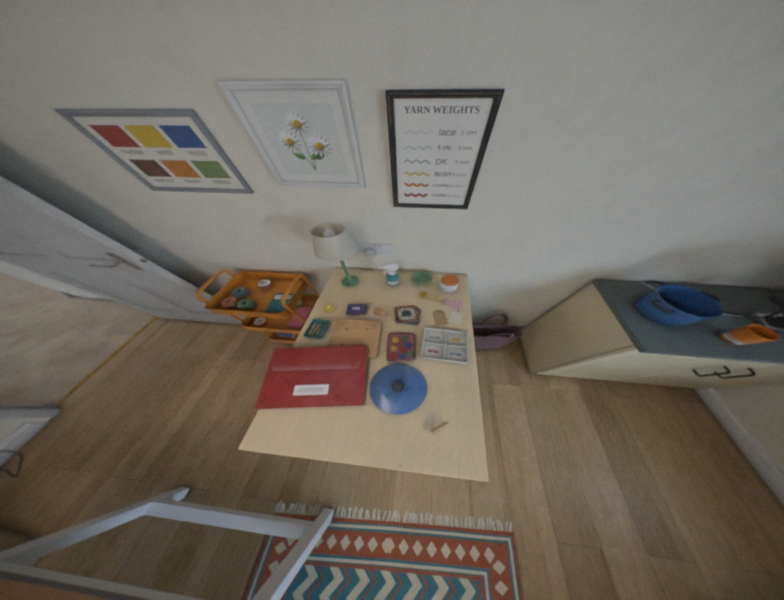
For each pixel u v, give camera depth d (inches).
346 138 23.27
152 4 16.49
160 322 73.23
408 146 23.38
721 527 39.77
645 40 15.79
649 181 24.64
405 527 40.04
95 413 54.13
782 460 42.61
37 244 38.14
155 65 19.68
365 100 20.50
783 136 19.93
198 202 34.03
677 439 49.04
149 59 19.35
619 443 48.66
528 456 47.24
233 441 49.76
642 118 19.74
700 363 35.31
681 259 35.08
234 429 51.40
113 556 38.24
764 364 32.78
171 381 59.43
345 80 19.09
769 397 44.96
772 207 25.98
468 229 33.69
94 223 41.34
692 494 42.83
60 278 50.67
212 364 62.68
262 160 26.82
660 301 32.11
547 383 57.90
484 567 36.74
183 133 24.37
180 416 53.44
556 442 48.92
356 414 26.69
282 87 19.67
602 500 42.39
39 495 43.83
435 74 18.45
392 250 39.60
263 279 50.65
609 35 15.74
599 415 52.54
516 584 35.50
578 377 55.65
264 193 31.26
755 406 46.64
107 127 24.57
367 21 16.23
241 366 62.16
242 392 57.21
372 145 24.03
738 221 28.06
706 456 46.89
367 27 16.49
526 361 62.21
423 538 39.10
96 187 33.27
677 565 36.84
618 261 36.91
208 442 49.68
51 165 30.45
